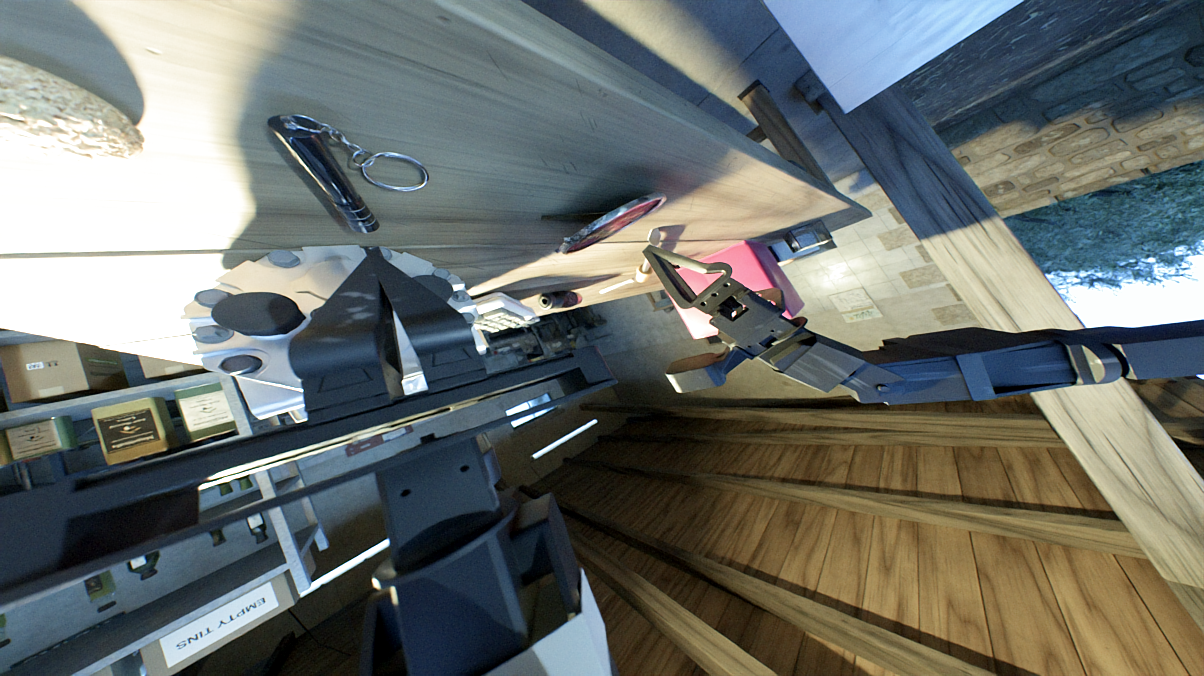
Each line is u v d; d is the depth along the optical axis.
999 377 0.176
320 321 0.091
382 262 0.117
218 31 0.079
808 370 0.201
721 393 4.470
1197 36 1.546
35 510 0.055
